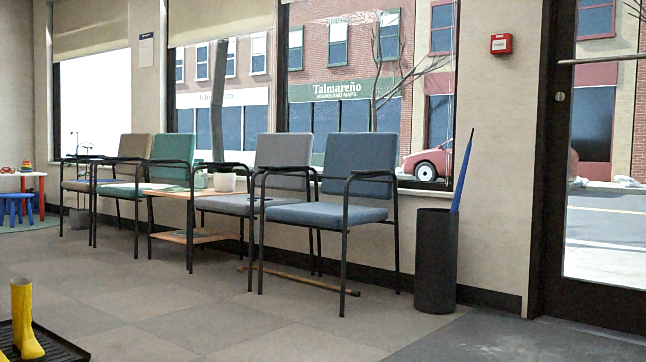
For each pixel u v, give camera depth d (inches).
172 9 161.94
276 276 119.95
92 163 149.37
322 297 103.88
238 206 107.92
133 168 166.56
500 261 96.28
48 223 189.15
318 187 124.14
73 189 156.63
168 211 164.69
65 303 96.20
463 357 75.20
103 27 189.68
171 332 82.55
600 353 77.91
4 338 77.93
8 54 218.95
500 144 95.49
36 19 223.01
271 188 126.90
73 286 107.71
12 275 115.43
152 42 166.71
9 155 221.55
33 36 225.62
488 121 96.78
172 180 162.67
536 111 91.17
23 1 222.18
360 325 87.87
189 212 123.03
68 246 149.14
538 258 92.74
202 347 76.70
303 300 101.54
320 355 74.74
